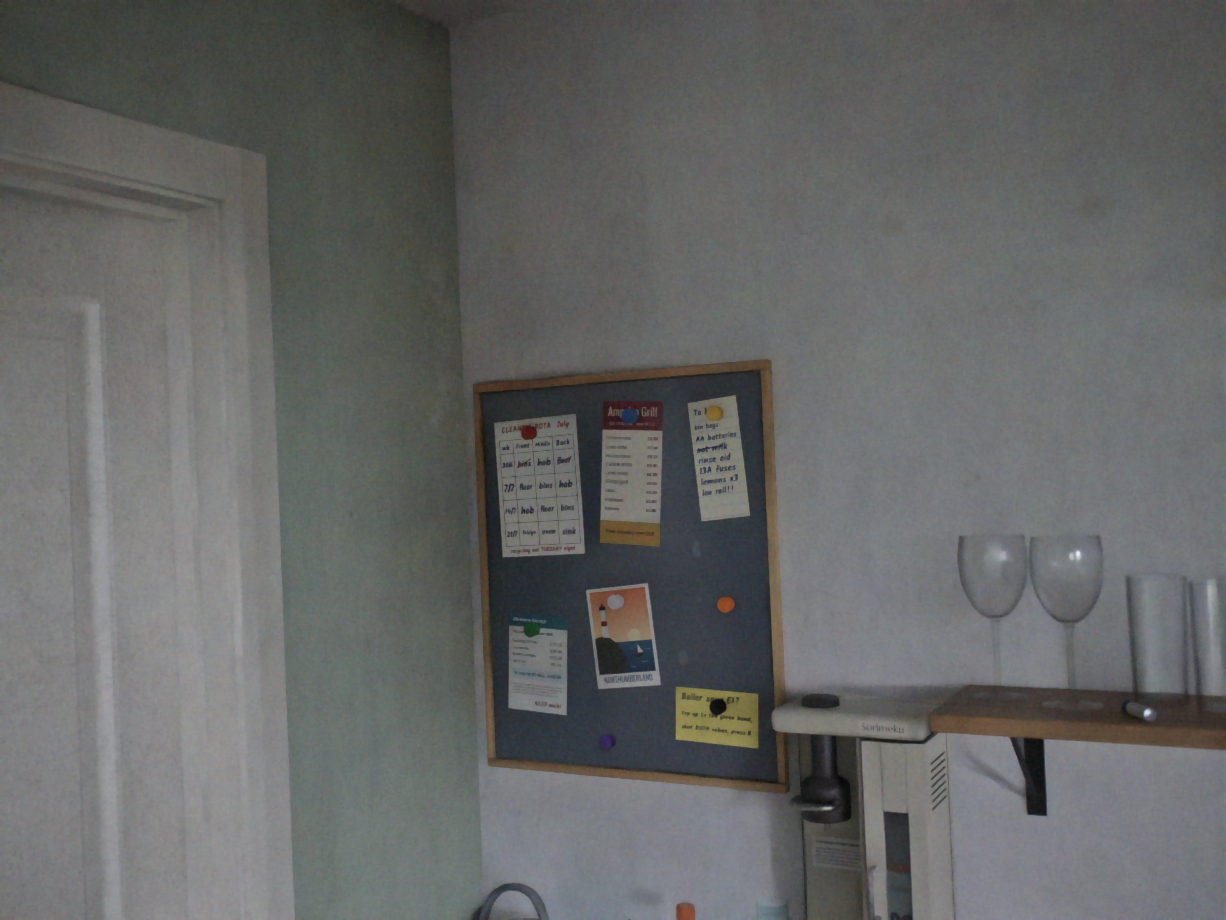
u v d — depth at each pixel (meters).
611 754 1.837
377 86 1.814
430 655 1.868
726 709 1.748
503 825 1.942
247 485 1.533
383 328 1.803
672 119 1.792
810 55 1.691
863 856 1.511
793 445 1.707
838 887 1.628
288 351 1.628
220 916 1.531
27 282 1.384
